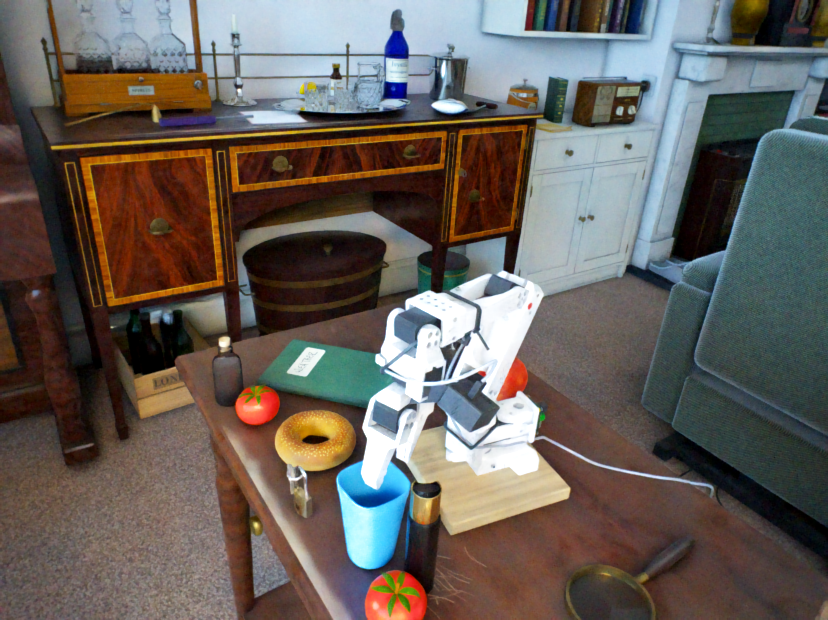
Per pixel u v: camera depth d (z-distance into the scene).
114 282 1.677
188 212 1.711
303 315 2.179
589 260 3.054
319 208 2.494
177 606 1.398
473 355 0.688
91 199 1.560
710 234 3.224
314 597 0.604
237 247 2.417
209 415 0.852
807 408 1.514
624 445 0.840
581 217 2.876
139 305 1.741
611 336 2.672
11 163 1.529
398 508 0.602
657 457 1.961
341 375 0.930
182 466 1.805
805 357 1.493
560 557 0.663
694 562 0.667
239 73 2.020
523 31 2.447
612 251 3.142
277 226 2.476
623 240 3.144
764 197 1.496
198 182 1.692
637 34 2.839
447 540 0.675
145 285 1.727
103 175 1.553
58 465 1.780
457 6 2.521
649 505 0.741
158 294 1.758
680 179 3.133
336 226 2.630
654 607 0.600
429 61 2.368
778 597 0.633
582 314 2.849
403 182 2.079
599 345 2.594
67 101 1.697
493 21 2.554
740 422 1.728
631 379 2.369
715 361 1.698
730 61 2.992
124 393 2.108
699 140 3.194
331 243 2.297
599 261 3.103
